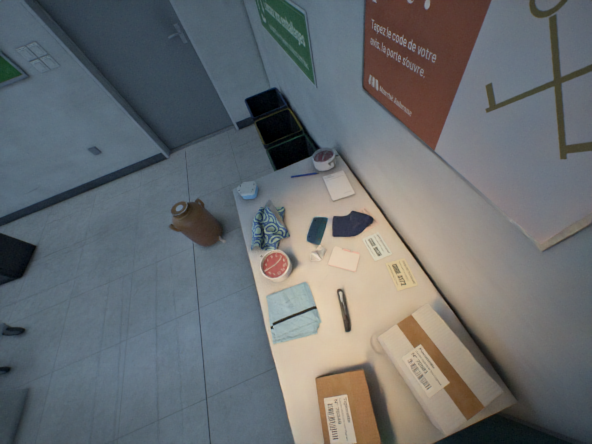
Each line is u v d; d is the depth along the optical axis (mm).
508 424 594
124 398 1495
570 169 274
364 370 625
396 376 605
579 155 261
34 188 2582
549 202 311
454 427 465
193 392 1438
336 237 857
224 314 1666
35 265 2304
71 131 2292
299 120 1797
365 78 624
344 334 681
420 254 755
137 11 1932
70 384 1610
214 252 1972
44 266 2272
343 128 955
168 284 1890
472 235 487
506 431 569
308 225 910
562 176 285
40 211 2779
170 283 1891
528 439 504
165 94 2460
